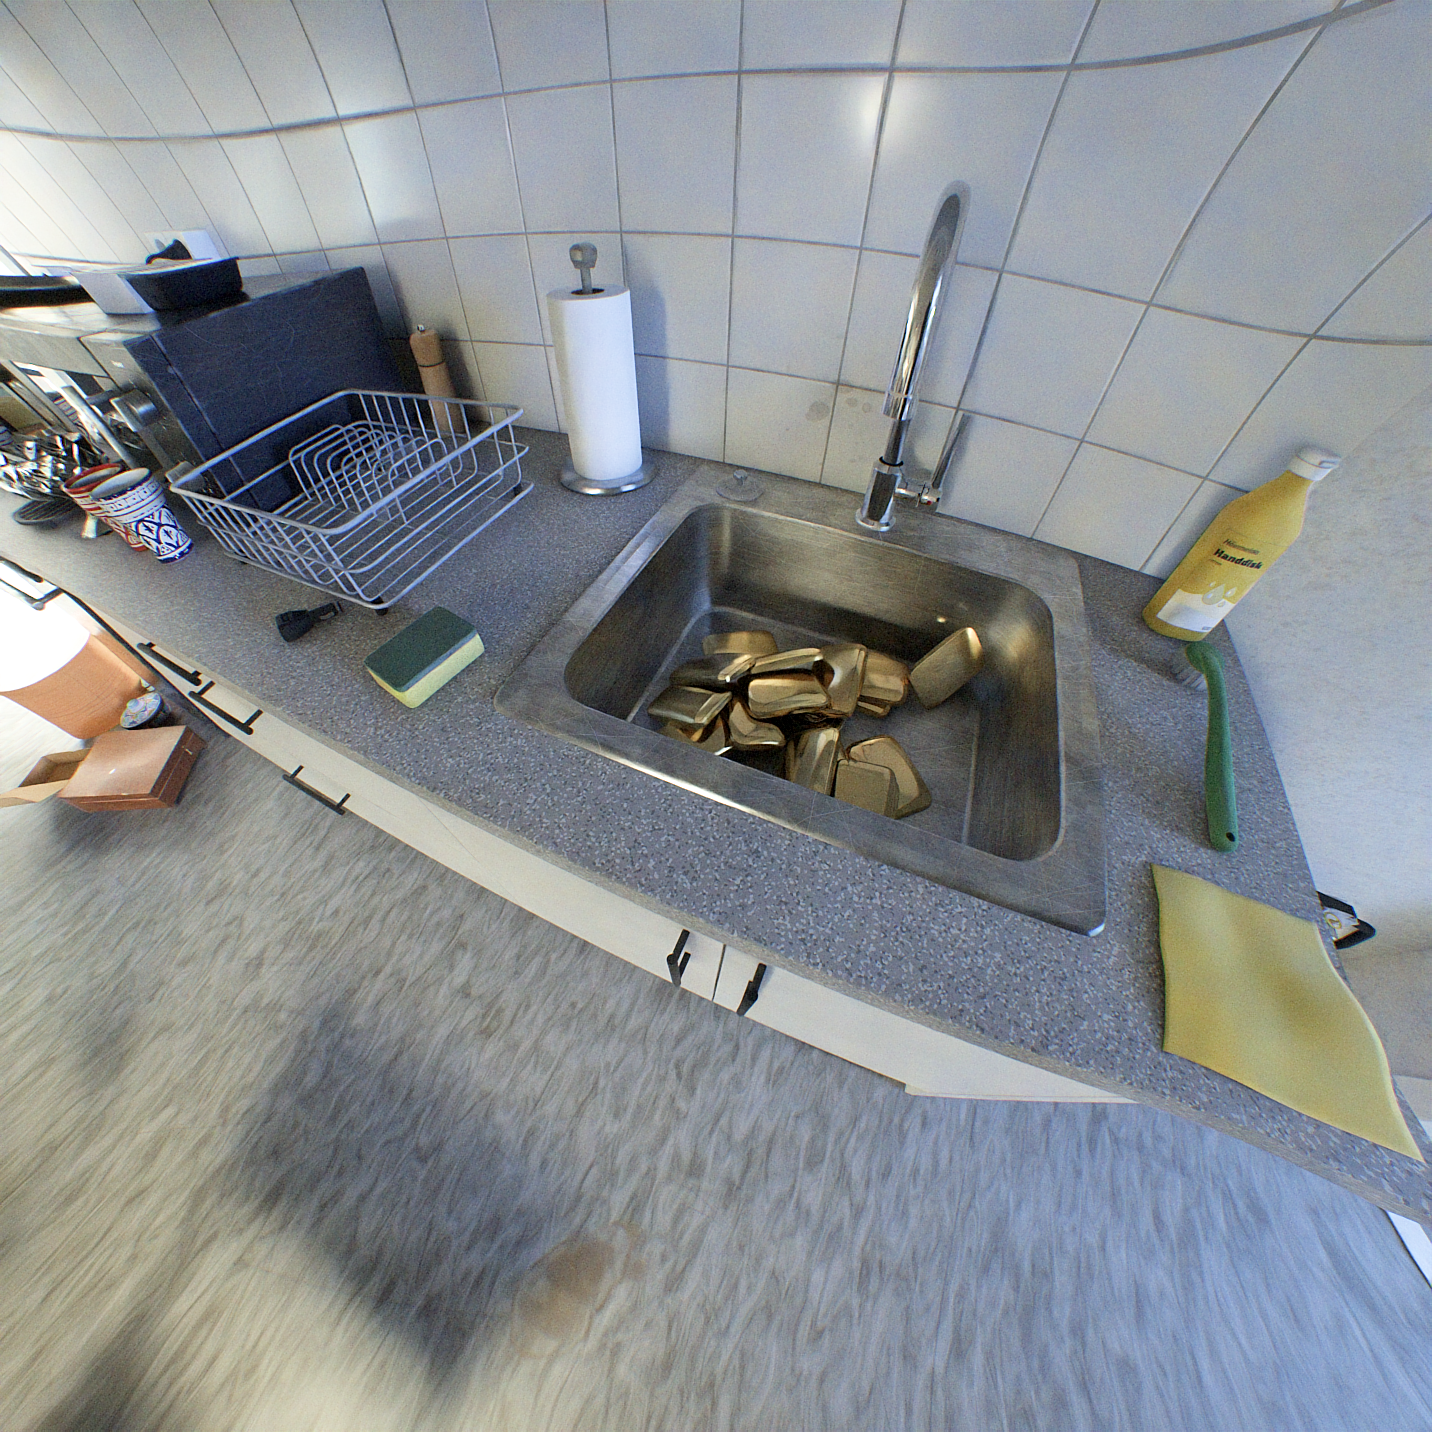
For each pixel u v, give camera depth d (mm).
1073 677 476
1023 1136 900
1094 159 352
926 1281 761
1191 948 311
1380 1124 248
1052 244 407
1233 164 326
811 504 666
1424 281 333
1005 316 470
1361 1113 250
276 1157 852
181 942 1105
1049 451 549
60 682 1344
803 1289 761
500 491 694
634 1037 1038
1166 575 583
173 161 669
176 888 1191
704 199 495
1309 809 719
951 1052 531
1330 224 329
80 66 630
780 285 537
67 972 1038
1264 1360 702
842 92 383
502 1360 694
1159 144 333
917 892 350
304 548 619
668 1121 940
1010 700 578
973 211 415
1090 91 328
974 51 336
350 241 671
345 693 462
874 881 356
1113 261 395
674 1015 1067
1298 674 585
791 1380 685
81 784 1253
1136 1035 284
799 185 454
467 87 474
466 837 711
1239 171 327
